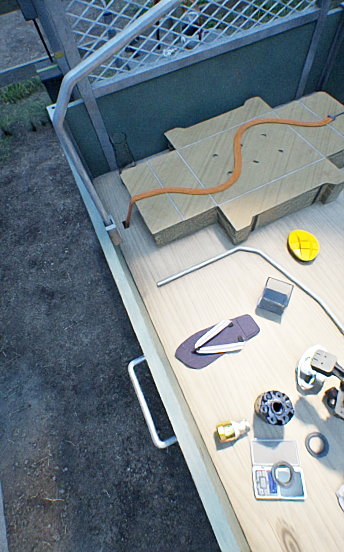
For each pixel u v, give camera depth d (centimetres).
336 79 121.3
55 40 175.9
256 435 70.3
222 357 79.8
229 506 57.1
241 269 92.3
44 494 113.5
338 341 78.9
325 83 126.9
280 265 90.0
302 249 89.7
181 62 95.2
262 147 102.5
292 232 93.6
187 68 98.2
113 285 155.3
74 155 49.1
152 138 115.3
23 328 148.4
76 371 135.3
